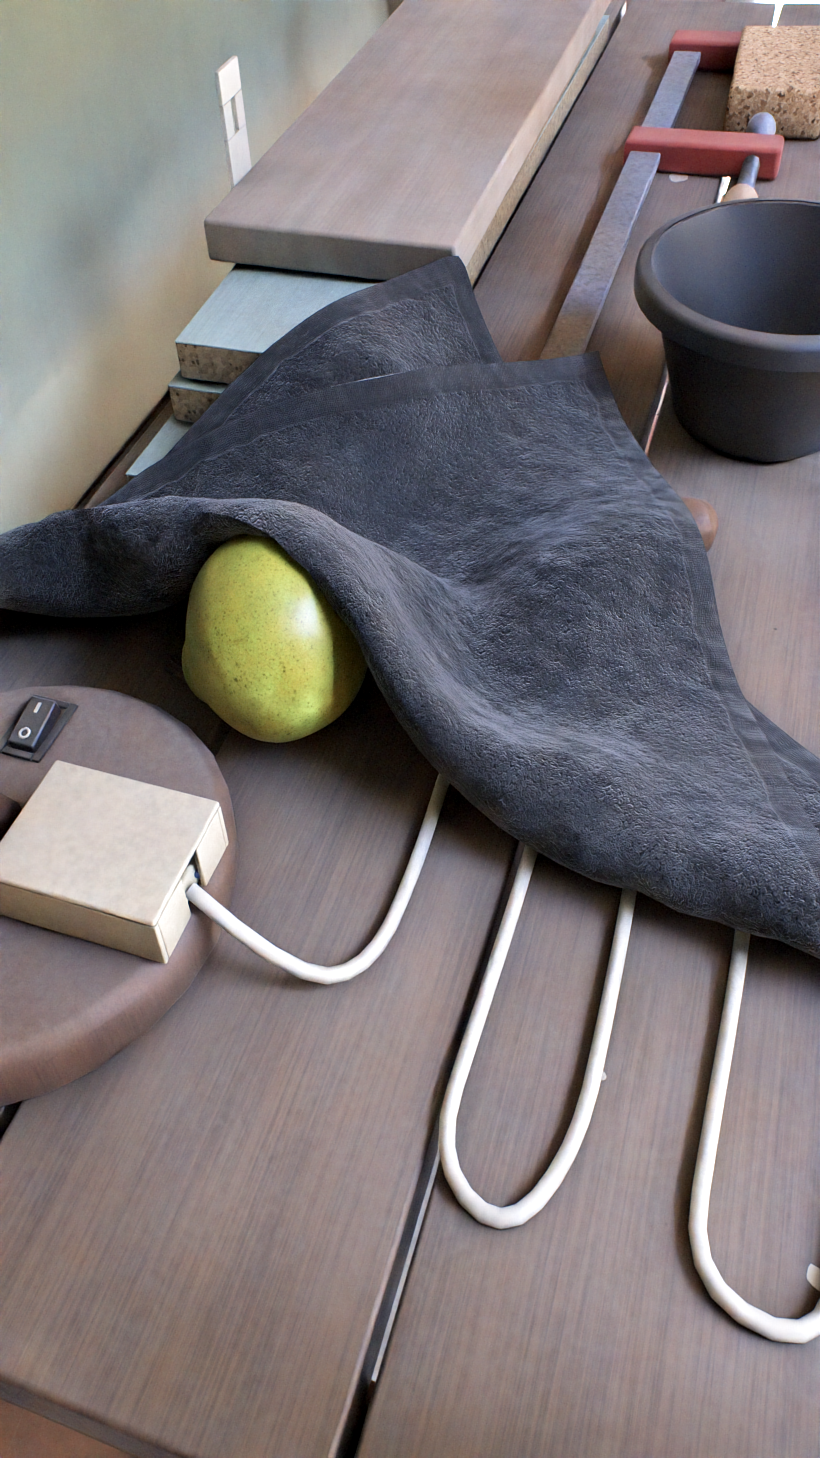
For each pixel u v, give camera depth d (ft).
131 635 1.507
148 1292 0.957
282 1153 1.028
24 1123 1.061
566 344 1.867
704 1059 1.067
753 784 1.220
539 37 2.207
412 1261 0.963
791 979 1.118
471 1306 0.936
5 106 1.805
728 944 1.148
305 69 2.804
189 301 2.458
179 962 1.101
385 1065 1.079
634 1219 0.975
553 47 2.165
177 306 2.413
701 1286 0.937
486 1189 0.997
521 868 1.203
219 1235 0.984
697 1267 0.937
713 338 1.504
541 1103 1.046
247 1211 0.996
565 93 2.538
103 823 1.114
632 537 1.406
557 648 1.346
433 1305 0.938
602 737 1.269
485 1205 0.973
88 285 2.095
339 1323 0.932
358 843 1.256
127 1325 0.941
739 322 1.819
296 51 2.740
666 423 1.772
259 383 1.574
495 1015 1.107
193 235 2.425
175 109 2.273
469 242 1.699
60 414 2.082
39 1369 0.923
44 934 1.109
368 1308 0.939
